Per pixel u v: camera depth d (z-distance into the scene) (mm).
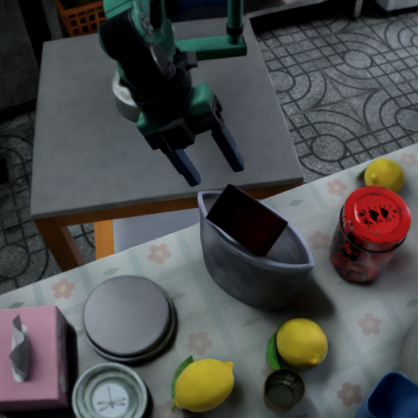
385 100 2044
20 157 1891
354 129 1953
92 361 668
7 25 1622
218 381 596
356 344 679
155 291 692
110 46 441
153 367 665
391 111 2010
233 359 671
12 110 2032
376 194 667
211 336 689
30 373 598
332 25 2321
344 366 662
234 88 956
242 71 982
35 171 854
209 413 631
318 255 755
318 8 2398
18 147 1919
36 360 608
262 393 645
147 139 519
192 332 692
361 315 702
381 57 2197
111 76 980
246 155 867
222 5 2094
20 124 1986
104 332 660
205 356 673
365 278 712
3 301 715
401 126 1965
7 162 1880
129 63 460
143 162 861
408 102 2040
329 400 637
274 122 908
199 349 679
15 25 1636
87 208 817
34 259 1652
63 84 971
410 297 715
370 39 2268
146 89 471
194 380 596
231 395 644
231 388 609
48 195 826
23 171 1854
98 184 837
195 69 986
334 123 1970
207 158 864
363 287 725
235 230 595
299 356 612
